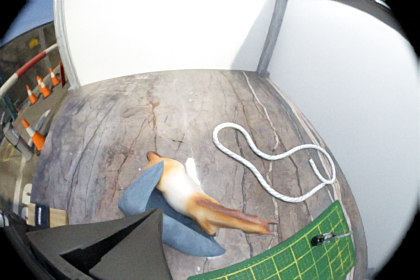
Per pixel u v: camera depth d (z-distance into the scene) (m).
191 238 0.119
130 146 0.332
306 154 0.373
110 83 0.523
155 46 0.508
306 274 0.136
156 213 0.075
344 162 0.330
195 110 0.444
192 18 0.442
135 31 0.424
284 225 0.235
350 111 0.294
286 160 0.353
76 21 0.261
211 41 0.550
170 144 0.351
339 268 0.111
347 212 0.234
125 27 0.393
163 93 0.490
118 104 0.432
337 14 0.188
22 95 1.442
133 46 0.475
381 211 0.129
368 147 0.232
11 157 0.656
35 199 0.156
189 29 0.482
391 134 0.142
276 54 0.583
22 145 0.685
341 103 0.325
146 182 0.151
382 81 0.145
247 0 0.392
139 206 0.094
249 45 0.594
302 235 0.212
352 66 0.240
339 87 0.318
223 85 0.567
